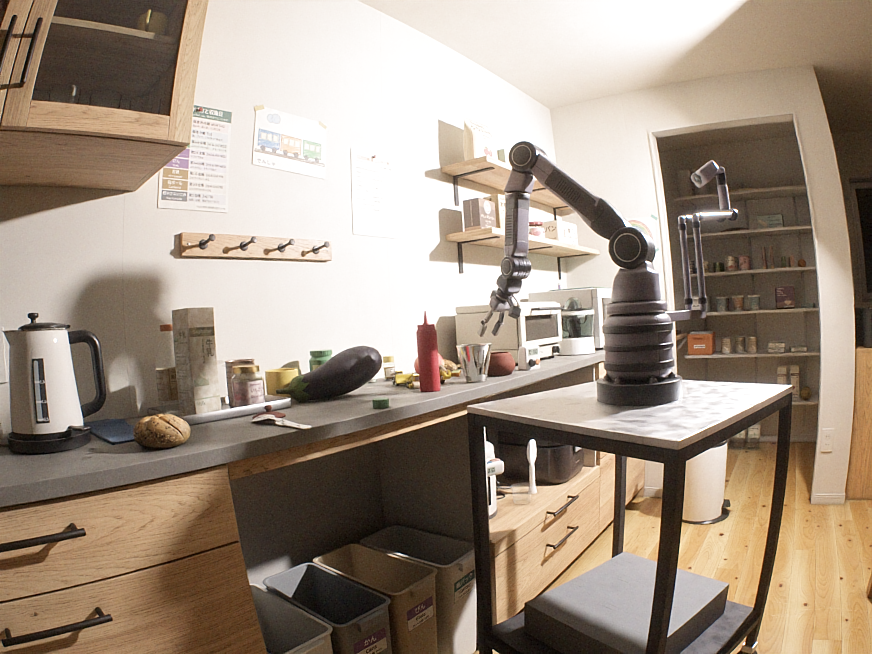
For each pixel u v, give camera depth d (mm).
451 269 2037
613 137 2651
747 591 1467
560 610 1127
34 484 504
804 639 1076
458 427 1456
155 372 1092
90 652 522
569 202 1169
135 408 1042
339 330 1574
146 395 1069
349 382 1269
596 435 875
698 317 1192
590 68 2295
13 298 800
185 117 816
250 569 1241
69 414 708
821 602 1231
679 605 1046
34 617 463
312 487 1443
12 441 627
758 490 2404
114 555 598
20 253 812
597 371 2071
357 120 1645
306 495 1423
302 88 1454
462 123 2138
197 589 704
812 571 1448
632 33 1902
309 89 1476
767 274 3242
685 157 3560
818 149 1946
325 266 1536
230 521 775
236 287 1287
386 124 1759
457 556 1459
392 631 1163
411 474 1579
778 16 1530
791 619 1206
